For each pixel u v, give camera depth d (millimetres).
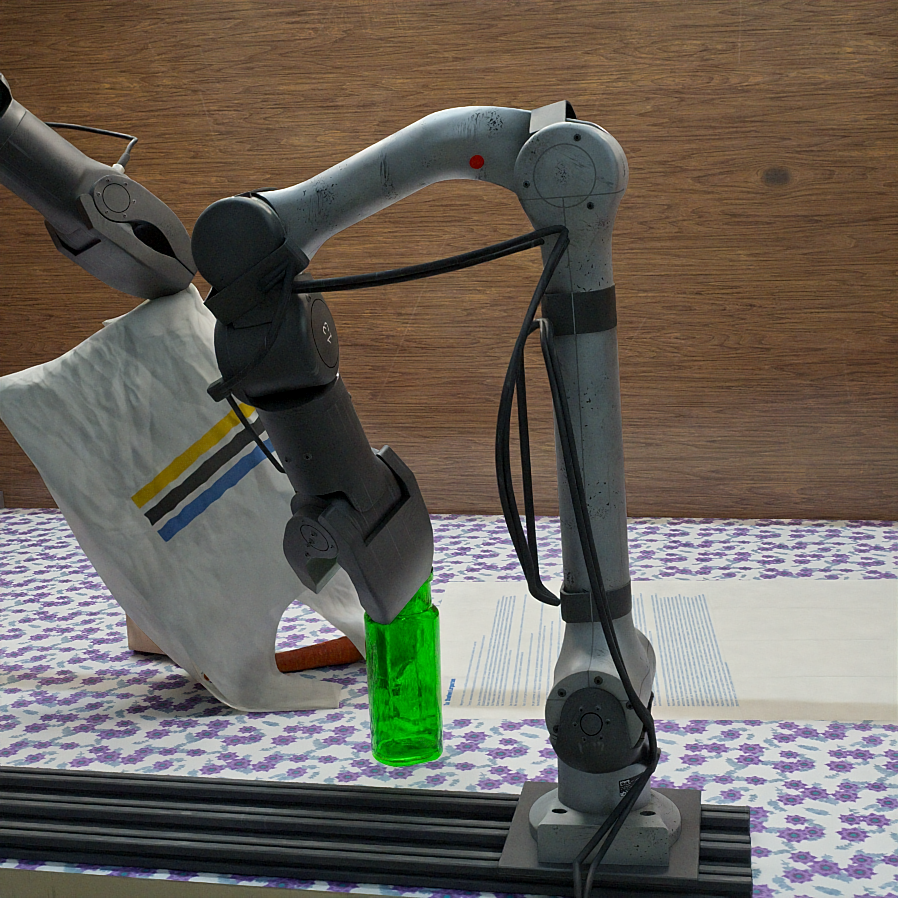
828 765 1126
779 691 1284
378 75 1869
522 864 933
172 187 1956
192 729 1246
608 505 915
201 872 990
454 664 1384
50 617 1577
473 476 1959
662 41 1790
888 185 1773
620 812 919
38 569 1772
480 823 1006
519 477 1946
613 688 905
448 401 1943
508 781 1119
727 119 1795
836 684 1296
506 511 854
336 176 913
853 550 1728
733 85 1785
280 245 915
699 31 1779
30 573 1755
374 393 1962
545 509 1949
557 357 869
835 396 1841
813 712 1233
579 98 1825
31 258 2019
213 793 1079
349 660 1387
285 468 1007
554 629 1477
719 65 1783
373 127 1884
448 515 1972
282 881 974
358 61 1870
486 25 1828
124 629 1526
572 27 1808
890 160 1767
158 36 1915
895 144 1762
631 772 944
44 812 1058
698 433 1886
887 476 1849
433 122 894
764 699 1267
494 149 900
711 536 1815
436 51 1848
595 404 901
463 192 1879
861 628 1445
